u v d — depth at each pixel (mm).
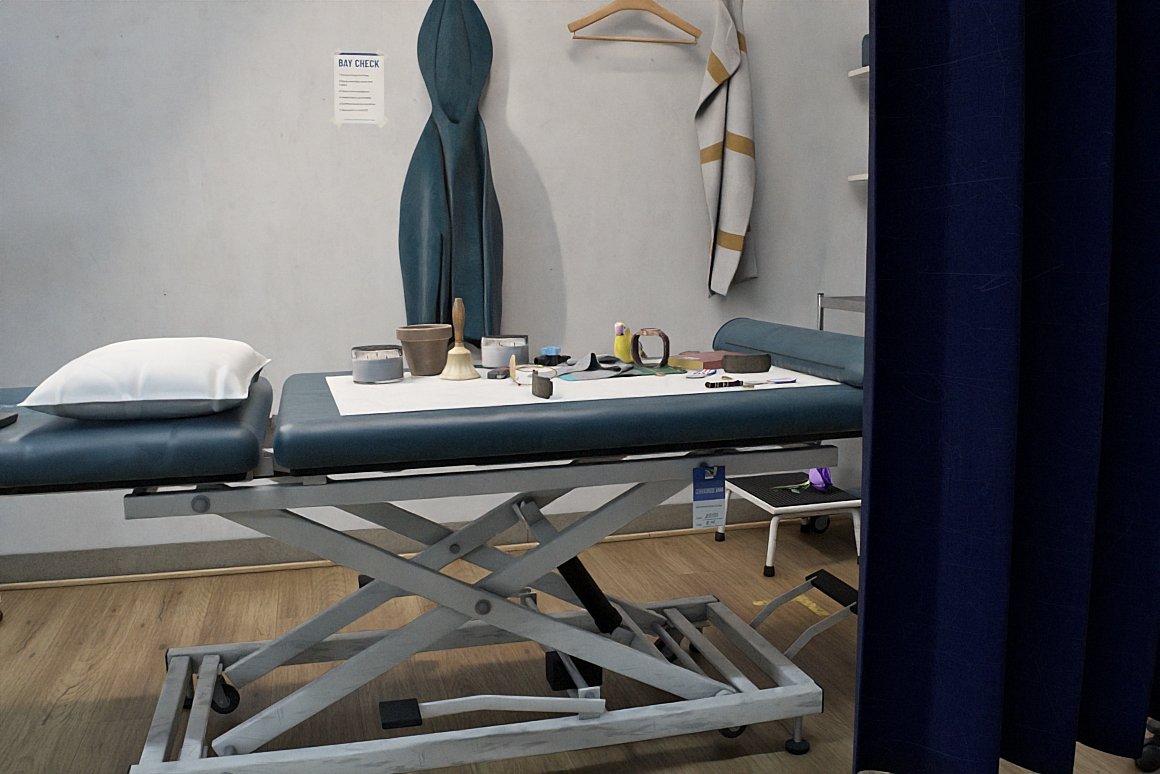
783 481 3278
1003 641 943
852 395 1806
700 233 3335
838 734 2016
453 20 2977
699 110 3221
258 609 2776
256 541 3100
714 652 2145
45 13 2756
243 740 1774
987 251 908
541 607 2777
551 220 3206
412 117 3057
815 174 3409
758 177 3359
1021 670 1026
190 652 2149
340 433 1580
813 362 1982
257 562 3109
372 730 2070
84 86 2811
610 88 3196
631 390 1841
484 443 1634
